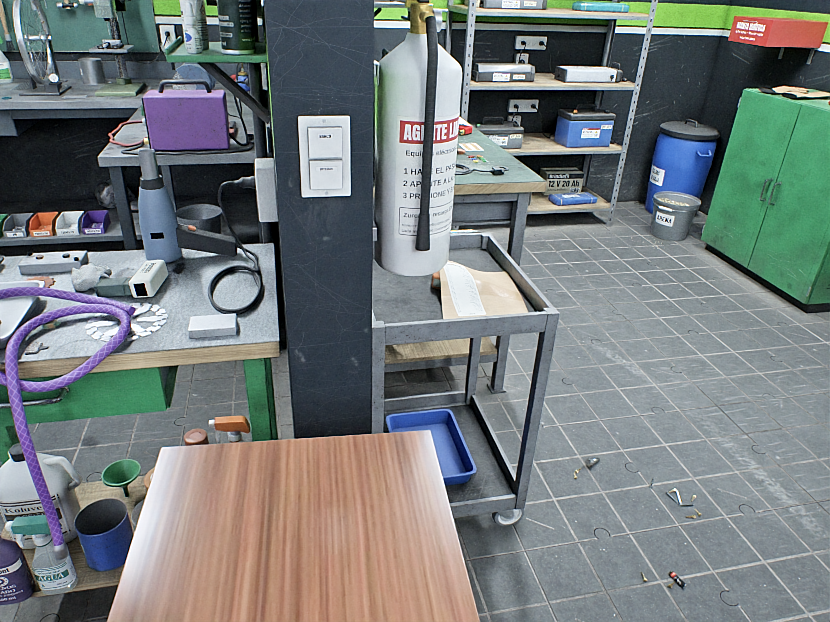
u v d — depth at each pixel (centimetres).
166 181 311.3
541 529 180.2
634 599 160.7
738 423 226.9
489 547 173.9
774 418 230.3
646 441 216.3
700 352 269.8
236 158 213.1
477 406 202.6
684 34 398.3
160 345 104.3
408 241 101.6
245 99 116.6
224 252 135.7
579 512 186.4
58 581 132.6
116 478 158.0
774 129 310.7
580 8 340.2
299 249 93.3
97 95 292.8
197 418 218.8
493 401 233.6
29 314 110.9
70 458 198.9
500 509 169.0
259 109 118.0
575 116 365.1
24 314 106.0
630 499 191.8
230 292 122.0
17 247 342.2
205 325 107.5
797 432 223.4
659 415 229.5
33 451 98.5
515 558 170.9
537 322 140.2
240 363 250.0
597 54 392.6
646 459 208.1
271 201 126.7
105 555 137.9
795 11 345.9
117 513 146.1
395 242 102.3
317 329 100.8
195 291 121.9
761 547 176.9
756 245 328.5
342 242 94.2
